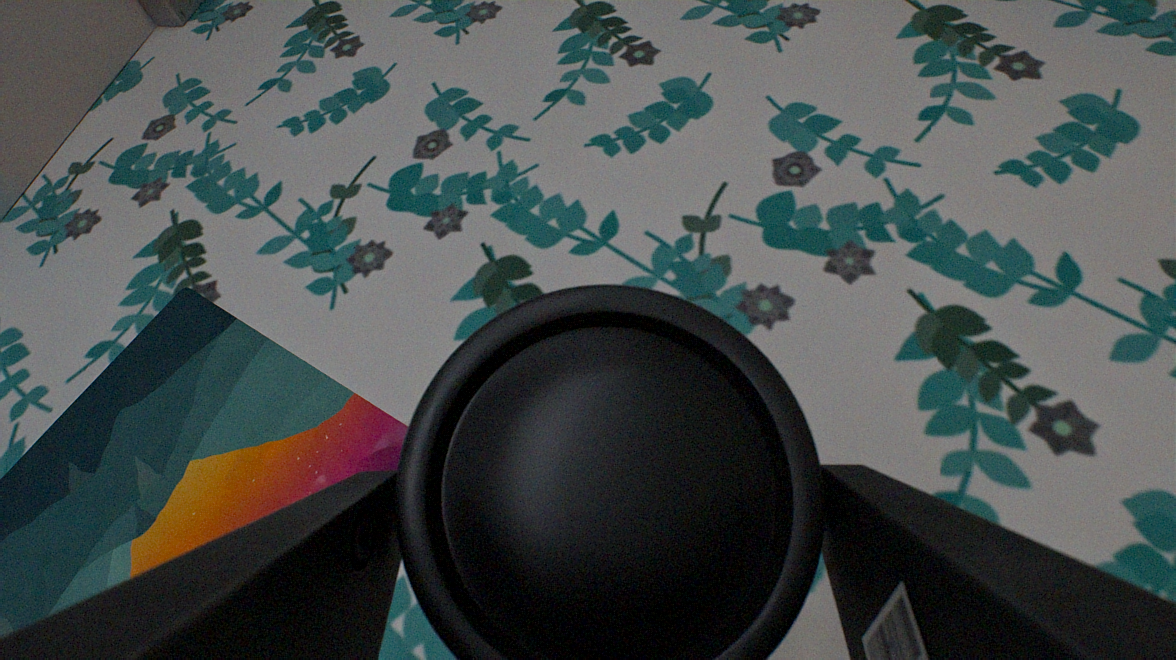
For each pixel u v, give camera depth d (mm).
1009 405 263
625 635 85
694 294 313
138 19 502
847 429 269
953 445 259
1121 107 327
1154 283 279
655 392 92
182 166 424
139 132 451
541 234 347
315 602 73
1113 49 347
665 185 350
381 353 326
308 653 71
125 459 318
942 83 354
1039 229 301
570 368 94
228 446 312
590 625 85
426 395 92
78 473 319
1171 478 240
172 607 54
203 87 465
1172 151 310
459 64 430
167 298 368
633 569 85
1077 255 291
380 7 479
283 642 65
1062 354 270
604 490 88
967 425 262
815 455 88
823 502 86
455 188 374
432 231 360
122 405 335
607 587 85
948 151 331
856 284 302
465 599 87
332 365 327
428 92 421
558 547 86
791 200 332
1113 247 290
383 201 378
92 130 462
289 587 67
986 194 315
